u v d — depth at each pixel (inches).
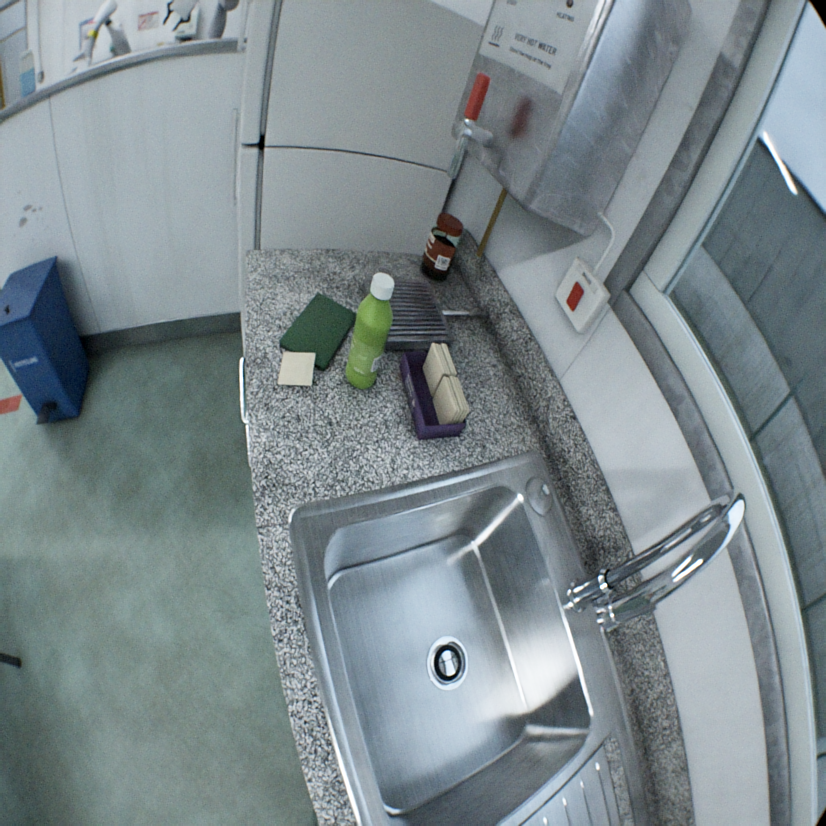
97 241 39.48
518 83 14.67
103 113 26.13
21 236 28.06
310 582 15.94
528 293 26.91
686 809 8.44
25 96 14.44
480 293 32.25
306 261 28.66
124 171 34.63
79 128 24.96
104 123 27.30
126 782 22.63
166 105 31.37
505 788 14.20
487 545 25.83
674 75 9.71
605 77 10.70
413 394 22.75
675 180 12.42
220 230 50.76
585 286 19.89
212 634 39.76
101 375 52.22
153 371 57.00
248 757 32.49
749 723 6.83
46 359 34.45
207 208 46.78
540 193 16.11
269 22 16.52
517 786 13.82
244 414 24.42
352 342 21.17
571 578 20.05
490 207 29.81
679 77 9.45
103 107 25.49
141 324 55.85
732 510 6.94
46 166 24.62
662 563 16.09
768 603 8.28
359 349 20.75
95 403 49.09
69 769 18.20
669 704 13.12
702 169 10.83
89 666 28.87
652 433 17.08
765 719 5.72
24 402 41.45
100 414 48.59
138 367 56.21
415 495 20.16
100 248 40.68
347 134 26.40
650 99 11.44
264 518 16.93
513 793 13.30
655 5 6.63
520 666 21.83
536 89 13.61
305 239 33.31
